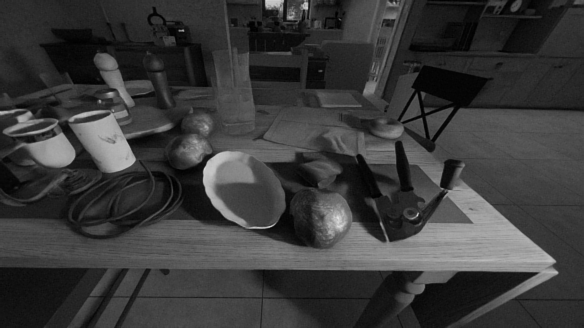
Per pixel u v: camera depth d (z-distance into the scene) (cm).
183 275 97.3
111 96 49.0
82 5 189.6
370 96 347.1
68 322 50.8
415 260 28.1
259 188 38.2
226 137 56.6
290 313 85.4
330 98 86.7
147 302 87.7
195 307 86.5
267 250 28.8
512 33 283.1
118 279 67.6
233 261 28.1
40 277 53.3
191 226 31.9
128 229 30.3
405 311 86.8
